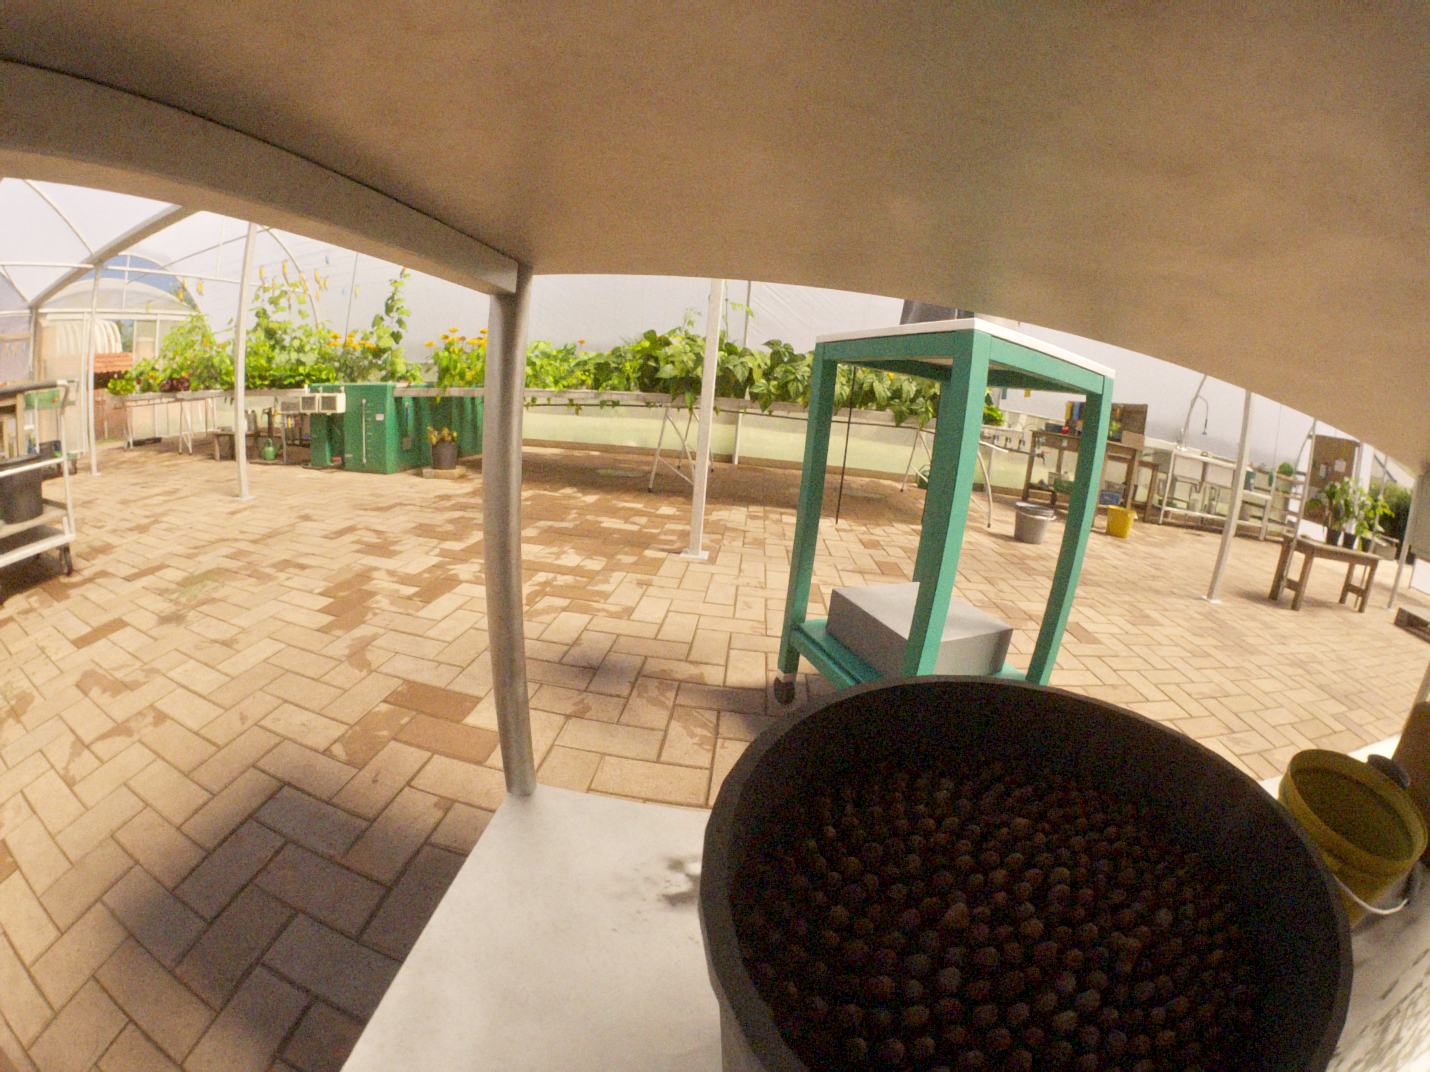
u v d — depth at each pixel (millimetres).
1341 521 2097
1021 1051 117
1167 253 191
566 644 1427
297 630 1216
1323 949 76
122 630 914
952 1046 131
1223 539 2149
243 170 129
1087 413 818
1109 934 173
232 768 665
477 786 827
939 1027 145
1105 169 141
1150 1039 107
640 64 131
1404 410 208
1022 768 324
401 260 277
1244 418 1990
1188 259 187
